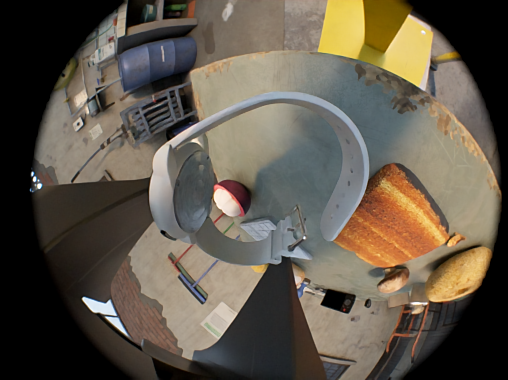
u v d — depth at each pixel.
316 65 0.051
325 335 0.689
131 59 0.307
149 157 1.320
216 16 0.385
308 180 0.115
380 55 0.219
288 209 0.163
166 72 0.715
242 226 0.301
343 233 0.111
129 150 1.021
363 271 0.149
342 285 0.237
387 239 0.079
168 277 1.071
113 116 0.644
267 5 0.261
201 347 0.561
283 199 0.156
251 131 0.117
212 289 1.069
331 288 0.300
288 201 0.152
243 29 0.466
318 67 0.052
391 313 0.622
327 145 0.084
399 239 0.069
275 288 0.053
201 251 1.352
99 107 0.400
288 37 0.433
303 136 0.091
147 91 0.860
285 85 0.071
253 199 0.202
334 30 0.244
